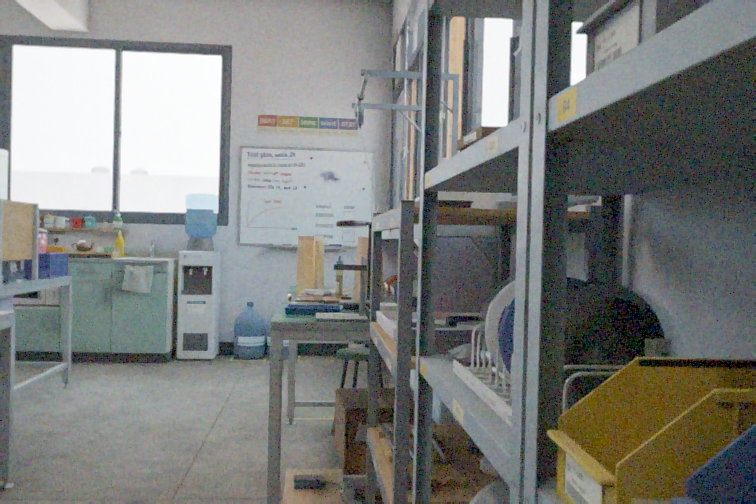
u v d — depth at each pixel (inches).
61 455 139.25
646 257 57.18
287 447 148.33
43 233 238.12
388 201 264.26
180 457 139.85
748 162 34.73
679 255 52.00
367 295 115.92
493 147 35.47
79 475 127.99
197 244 250.37
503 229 94.06
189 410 177.78
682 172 40.05
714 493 19.96
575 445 24.73
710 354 47.63
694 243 49.98
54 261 189.72
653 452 21.11
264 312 264.60
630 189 52.71
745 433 20.04
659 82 18.46
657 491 21.13
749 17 14.55
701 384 26.99
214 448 146.36
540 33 27.96
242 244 262.91
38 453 140.15
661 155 32.92
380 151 267.22
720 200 46.89
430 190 58.77
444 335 72.81
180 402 186.09
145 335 239.43
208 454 142.22
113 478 126.86
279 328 94.71
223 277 263.22
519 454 29.44
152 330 239.59
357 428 131.78
